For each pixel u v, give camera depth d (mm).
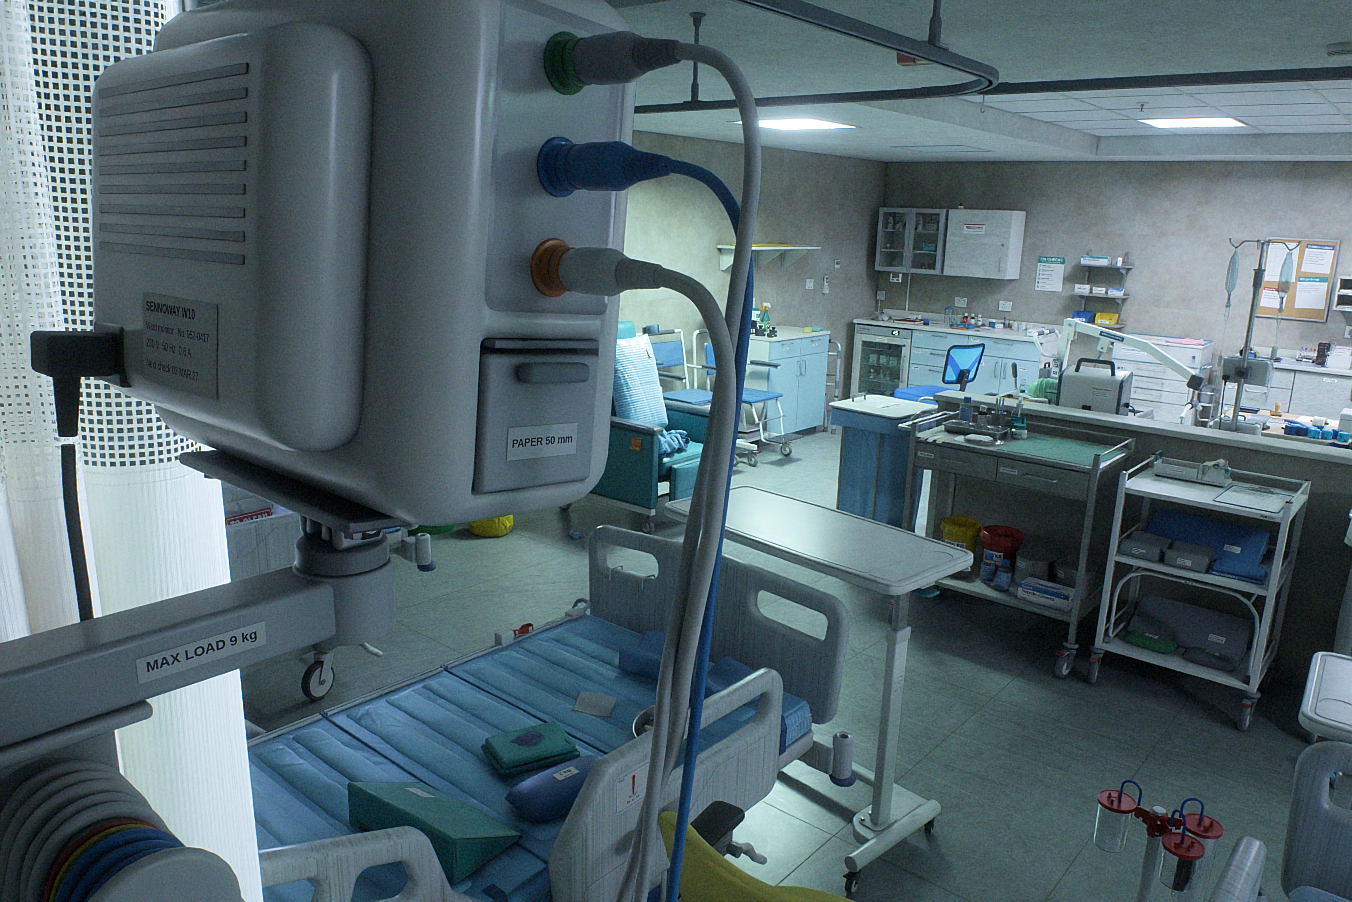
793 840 2914
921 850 2881
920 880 2747
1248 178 7522
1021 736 3545
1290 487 3875
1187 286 7941
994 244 8620
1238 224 7622
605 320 441
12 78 695
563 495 448
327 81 358
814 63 3648
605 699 2460
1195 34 2824
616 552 5364
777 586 2600
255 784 2033
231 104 373
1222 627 3940
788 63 3669
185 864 355
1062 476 3906
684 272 7474
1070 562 4221
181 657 436
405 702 2417
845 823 3004
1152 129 6964
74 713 405
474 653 2694
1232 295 7735
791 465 7367
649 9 2774
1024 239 8754
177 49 420
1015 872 2790
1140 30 2806
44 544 772
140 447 4632
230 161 375
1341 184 7130
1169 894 2705
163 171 415
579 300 431
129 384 465
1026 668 4095
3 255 716
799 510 3052
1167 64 3356
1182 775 3308
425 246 372
